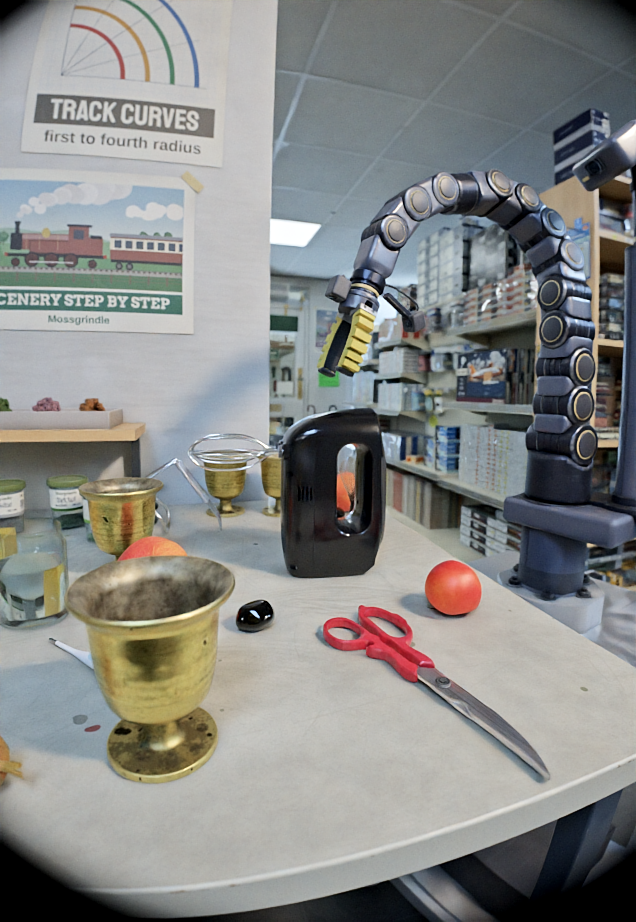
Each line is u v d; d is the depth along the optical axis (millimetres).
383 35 1601
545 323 668
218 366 889
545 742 270
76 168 783
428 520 2826
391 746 273
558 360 656
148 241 831
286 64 1789
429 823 215
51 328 797
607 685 326
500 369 2168
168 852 192
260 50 853
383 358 3594
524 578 693
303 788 239
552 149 2376
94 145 786
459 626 429
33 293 782
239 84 850
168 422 872
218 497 799
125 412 848
